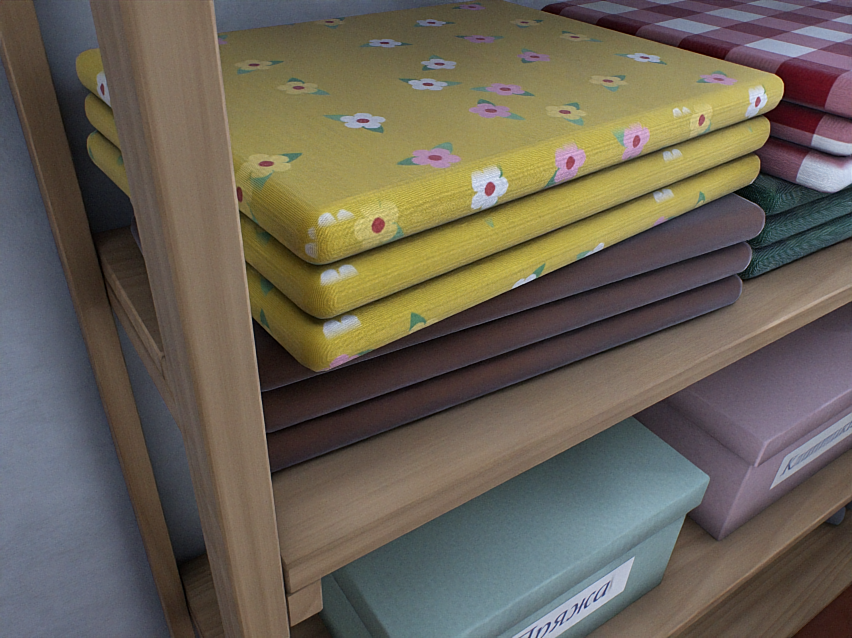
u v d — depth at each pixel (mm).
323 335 310
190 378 249
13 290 582
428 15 577
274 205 296
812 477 995
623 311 463
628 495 713
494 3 627
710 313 526
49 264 588
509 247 371
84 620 811
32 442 661
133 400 641
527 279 385
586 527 678
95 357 598
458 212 328
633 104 411
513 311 408
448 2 679
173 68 191
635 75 461
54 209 520
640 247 443
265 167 315
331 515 358
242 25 580
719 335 503
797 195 537
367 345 325
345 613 694
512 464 403
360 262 307
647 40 540
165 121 197
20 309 593
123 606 835
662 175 426
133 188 233
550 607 680
